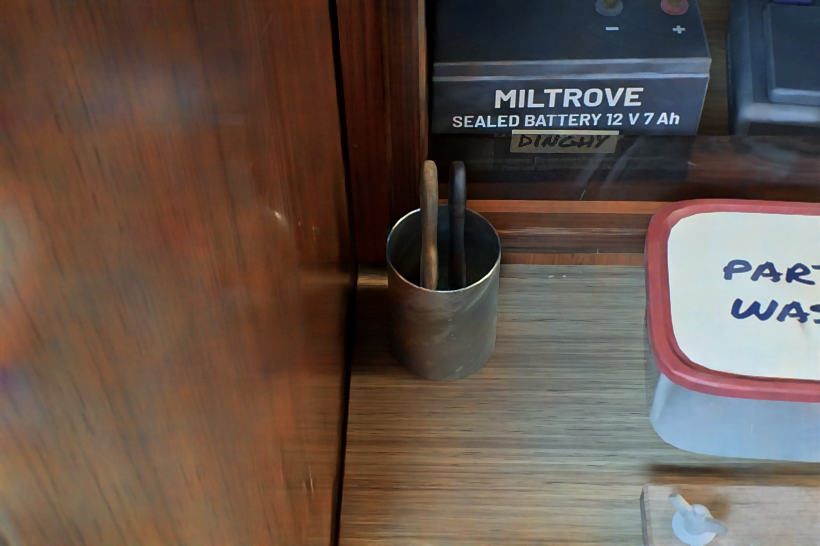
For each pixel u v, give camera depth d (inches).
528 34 26.05
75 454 7.57
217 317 12.11
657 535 23.70
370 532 24.61
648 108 26.49
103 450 8.18
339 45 24.52
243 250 13.57
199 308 11.24
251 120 14.00
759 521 23.85
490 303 25.46
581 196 28.10
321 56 21.24
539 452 25.70
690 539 23.57
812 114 27.53
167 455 10.04
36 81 6.79
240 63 13.24
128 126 8.72
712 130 29.37
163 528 9.92
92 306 7.89
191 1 10.74
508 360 27.18
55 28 7.10
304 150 18.99
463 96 26.17
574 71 25.69
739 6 29.92
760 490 24.28
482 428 26.09
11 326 6.45
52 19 7.04
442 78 25.84
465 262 25.76
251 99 13.98
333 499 24.38
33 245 6.77
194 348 11.04
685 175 28.17
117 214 8.46
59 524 7.28
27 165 6.66
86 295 7.76
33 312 6.78
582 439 25.89
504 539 24.47
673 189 28.19
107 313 8.24
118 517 8.57
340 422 25.73
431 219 23.86
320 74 21.12
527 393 26.63
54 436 7.17
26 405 6.69
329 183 22.87
